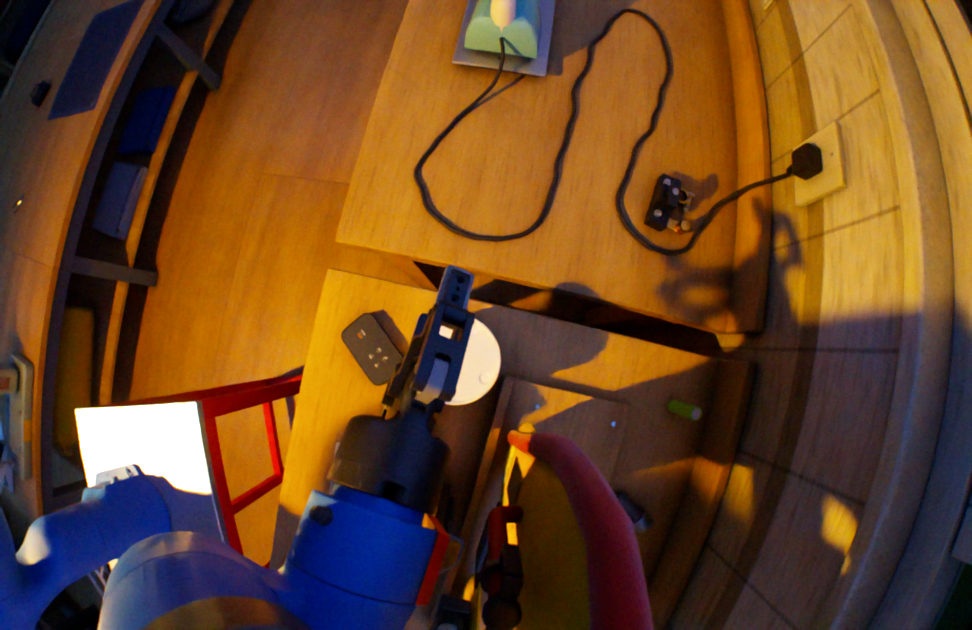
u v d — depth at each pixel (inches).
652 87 19.18
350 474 8.30
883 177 7.48
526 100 20.55
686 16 18.86
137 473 22.11
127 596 4.06
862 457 7.27
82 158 41.36
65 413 50.99
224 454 60.32
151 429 22.46
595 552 4.82
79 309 53.52
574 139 19.91
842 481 7.86
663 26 19.17
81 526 15.70
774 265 14.68
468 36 18.93
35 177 44.13
